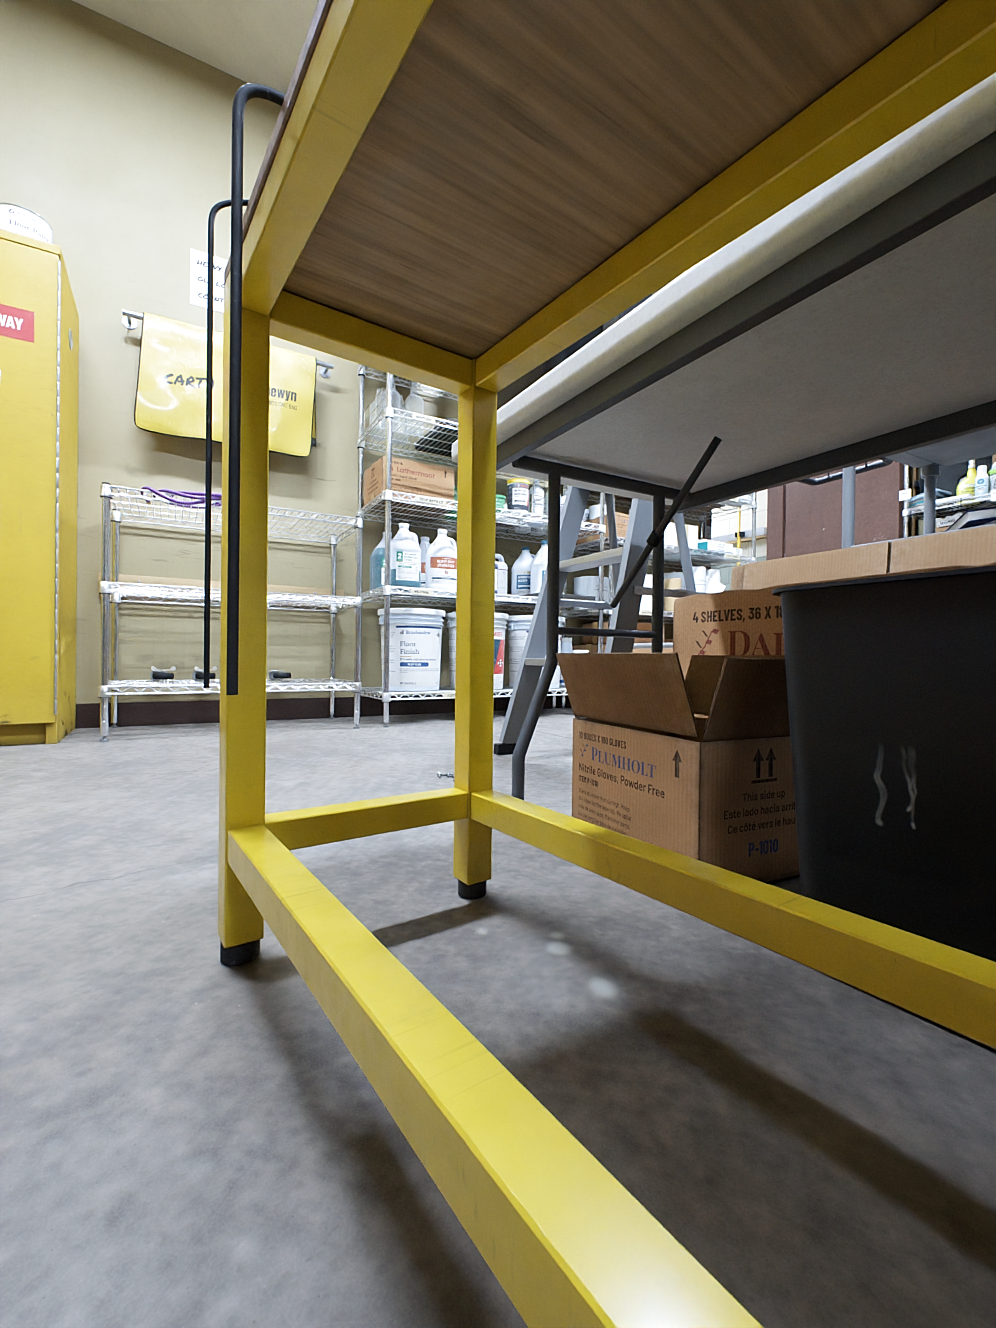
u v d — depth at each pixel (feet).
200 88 8.237
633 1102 1.302
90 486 7.638
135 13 7.637
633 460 3.656
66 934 2.047
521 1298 0.574
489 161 1.414
